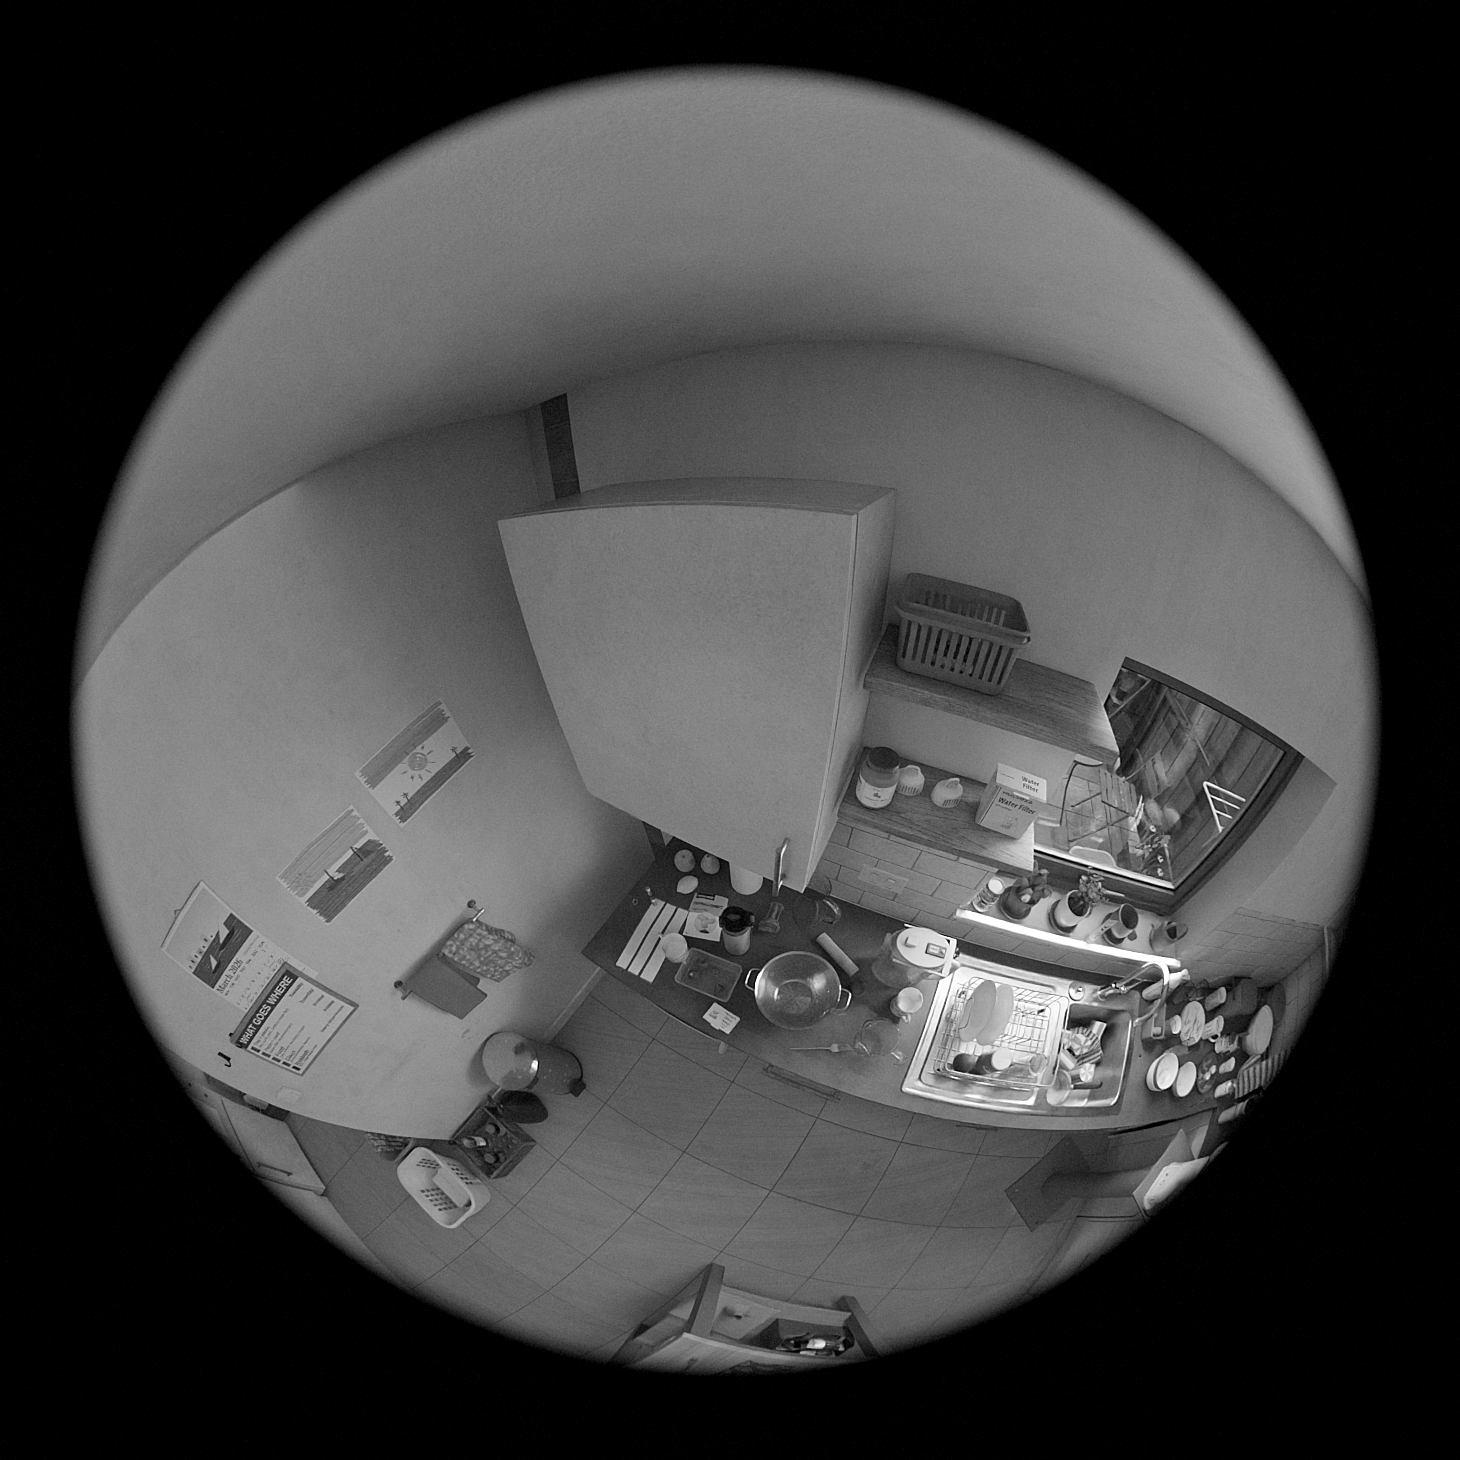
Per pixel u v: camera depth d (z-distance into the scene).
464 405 0.498
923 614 0.478
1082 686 0.500
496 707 1.008
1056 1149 0.636
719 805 0.718
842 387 0.467
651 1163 1.034
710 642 0.506
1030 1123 0.503
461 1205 0.536
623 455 0.725
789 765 0.564
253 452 0.146
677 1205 0.843
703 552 0.431
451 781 0.921
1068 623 0.491
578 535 0.507
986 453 0.423
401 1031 0.762
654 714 0.656
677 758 0.697
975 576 0.546
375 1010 0.683
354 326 0.094
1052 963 0.914
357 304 0.072
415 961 0.843
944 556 0.557
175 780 0.213
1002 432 0.389
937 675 0.522
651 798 0.839
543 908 1.361
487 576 0.865
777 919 1.195
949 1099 0.668
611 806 1.612
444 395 0.388
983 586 0.547
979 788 0.735
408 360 0.209
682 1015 0.992
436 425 0.563
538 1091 1.092
